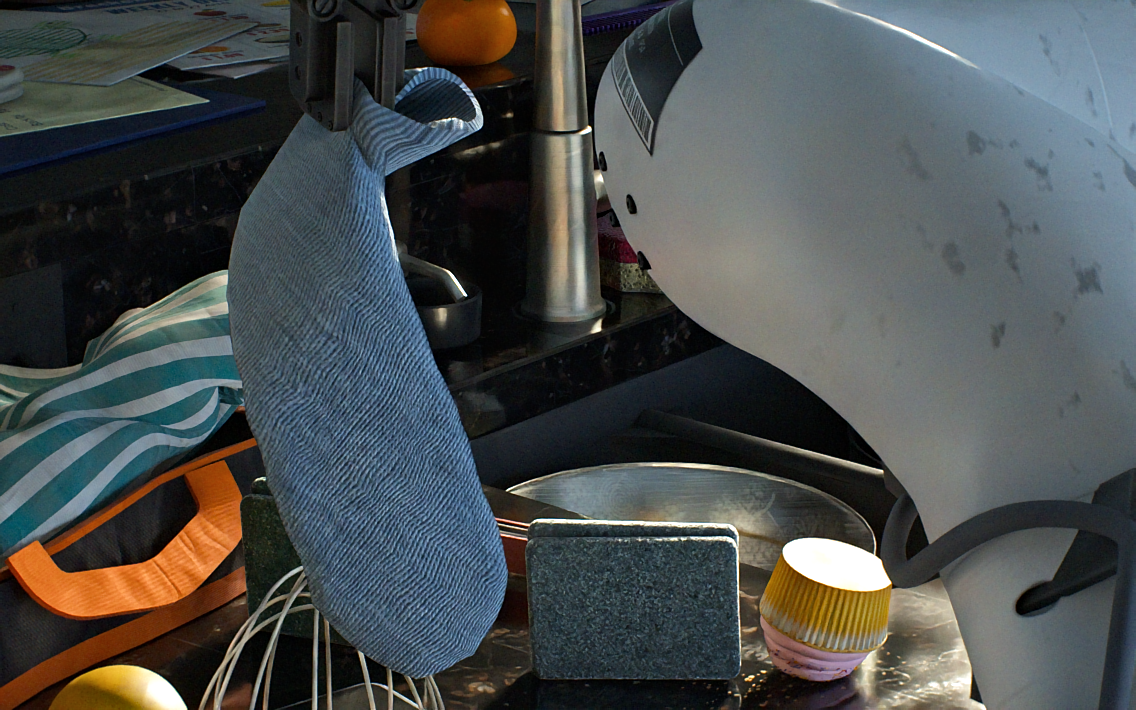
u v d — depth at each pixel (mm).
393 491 1016
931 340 527
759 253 553
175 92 1889
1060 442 513
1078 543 507
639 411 1953
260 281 1016
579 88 1906
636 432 1936
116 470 1432
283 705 1362
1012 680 521
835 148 538
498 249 2000
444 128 995
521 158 2000
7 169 1711
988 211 524
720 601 1361
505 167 1989
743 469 1865
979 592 527
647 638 1371
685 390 1987
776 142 546
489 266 1996
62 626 1385
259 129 1807
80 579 1377
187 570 1420
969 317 523
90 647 1404
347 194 995
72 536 1392
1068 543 510
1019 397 518
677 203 573
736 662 1370
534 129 1920
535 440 1876
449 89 1025
